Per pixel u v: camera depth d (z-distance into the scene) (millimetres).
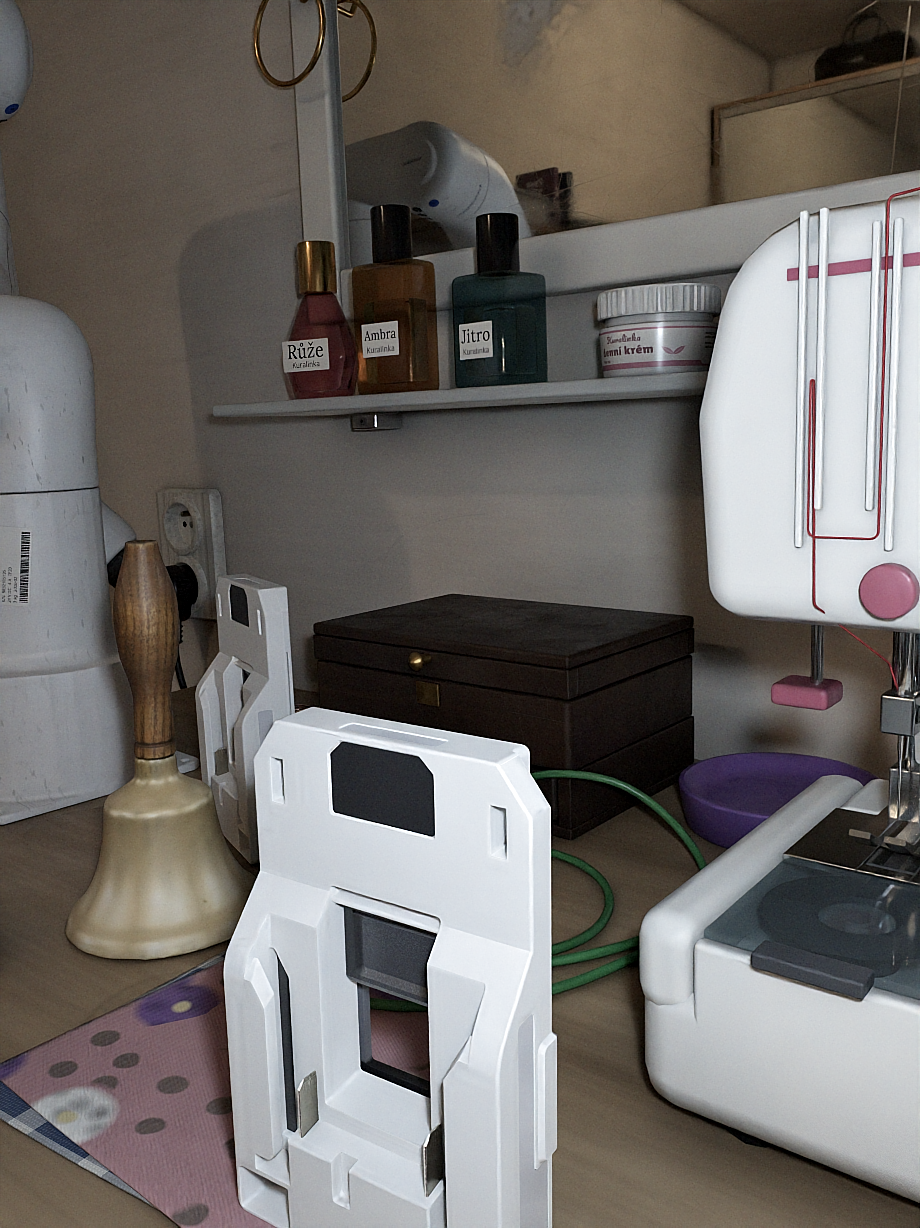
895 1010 249
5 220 704
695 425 621
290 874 263
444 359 729
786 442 278
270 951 263
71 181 962
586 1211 270
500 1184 223
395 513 779
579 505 679
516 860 224
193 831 427
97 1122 310
